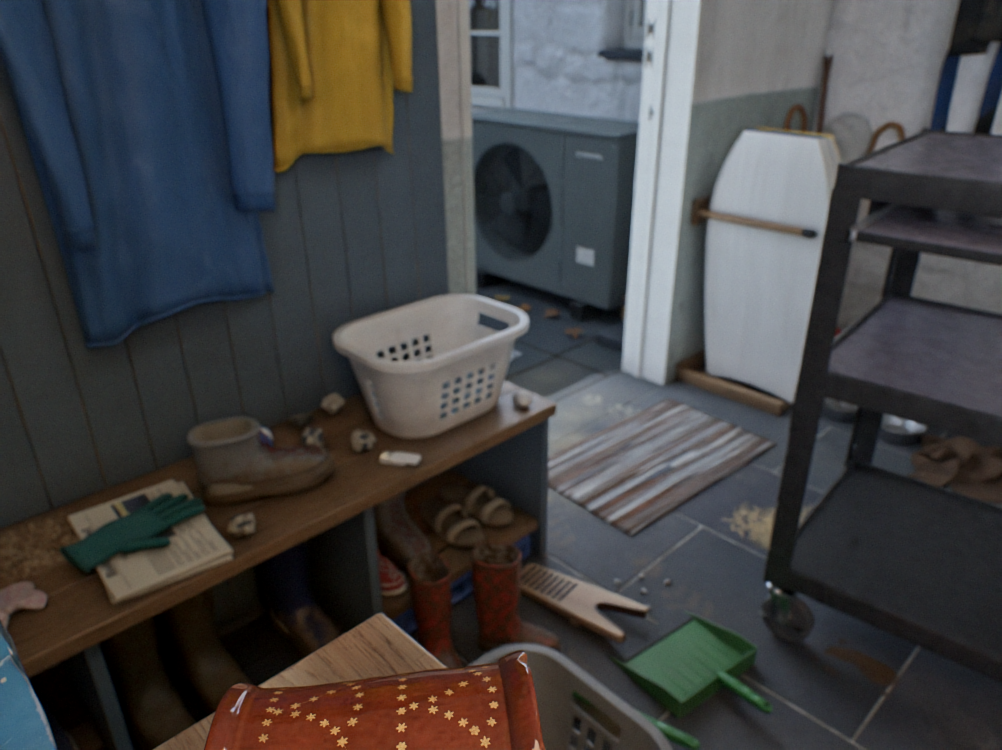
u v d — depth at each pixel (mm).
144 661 1469
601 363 3130
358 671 498
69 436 1417
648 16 2502
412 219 1818
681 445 2522
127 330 1363
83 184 1173
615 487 2300
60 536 1359
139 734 1449
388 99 1615
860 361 1517
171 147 1293
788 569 1663
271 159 1393
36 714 246
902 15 2811
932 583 1631
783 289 2589
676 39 2458
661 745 1187
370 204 1722
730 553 2030
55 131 1113
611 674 1662
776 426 2648
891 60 2874
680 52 2462
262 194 1398
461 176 1907
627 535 2100
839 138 3103
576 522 2154
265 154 1380
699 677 1648
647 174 2697
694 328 2976
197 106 1324
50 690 1484
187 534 1341
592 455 2467
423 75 1715
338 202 1663
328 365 1779
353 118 1564
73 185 1150
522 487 1979
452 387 1633
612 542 2072
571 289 3587
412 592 1598
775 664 1685
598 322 3547
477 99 4445
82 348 1385
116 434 1479
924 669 1668
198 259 1396
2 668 235
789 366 2688
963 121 2762
